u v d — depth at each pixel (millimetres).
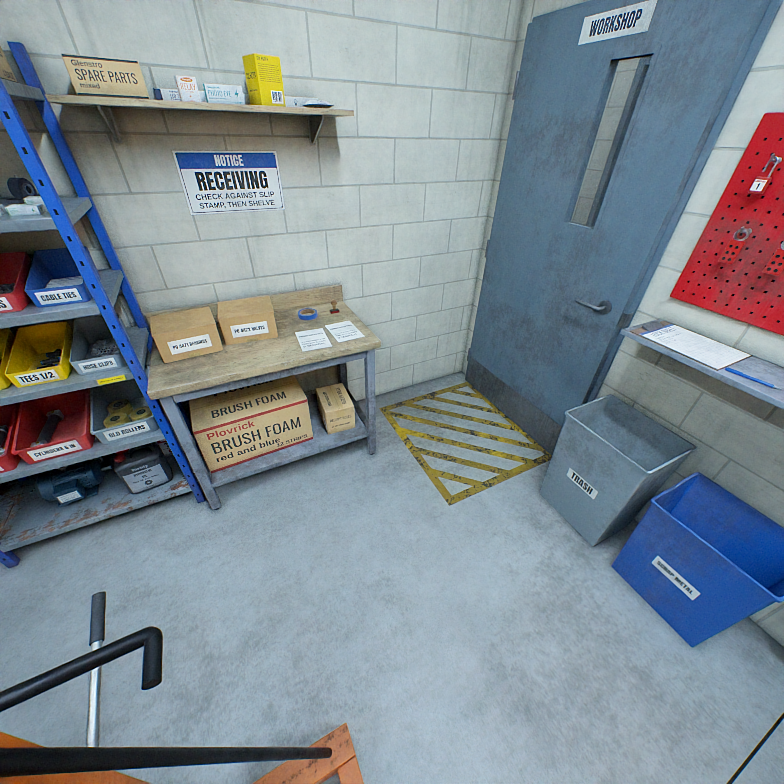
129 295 1594
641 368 1637
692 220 1332
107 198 1421
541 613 1495
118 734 1177
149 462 1710
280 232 1774
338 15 1437
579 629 1450
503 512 1887
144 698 1250
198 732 1183
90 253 1489
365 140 1724
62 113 1251
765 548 1348
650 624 1471
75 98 1092
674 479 1631
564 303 1853
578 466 1672
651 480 1461
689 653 1392
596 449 1550
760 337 1244
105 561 1636
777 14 1038
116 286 1395
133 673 1306
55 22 1144
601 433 1857
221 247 1693
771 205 1133
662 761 1152
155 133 1382
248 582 1572
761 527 1344
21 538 1573
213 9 1279
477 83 1815
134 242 1535
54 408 1637
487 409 2585
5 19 1101
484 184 2142
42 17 1128
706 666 1360
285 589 1551
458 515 1866
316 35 1440
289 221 1765
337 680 1300
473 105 1864
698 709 1258
